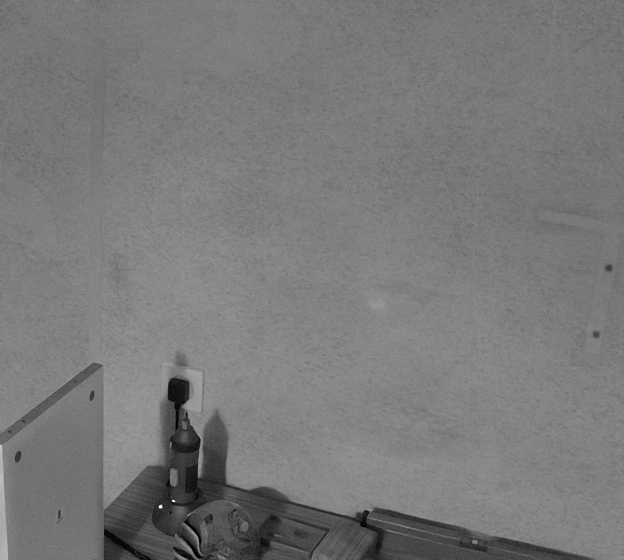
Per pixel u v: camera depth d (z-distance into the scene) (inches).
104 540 68.24
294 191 67.97
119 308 75.23
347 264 68.33
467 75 61.99
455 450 69.93
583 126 60.67
